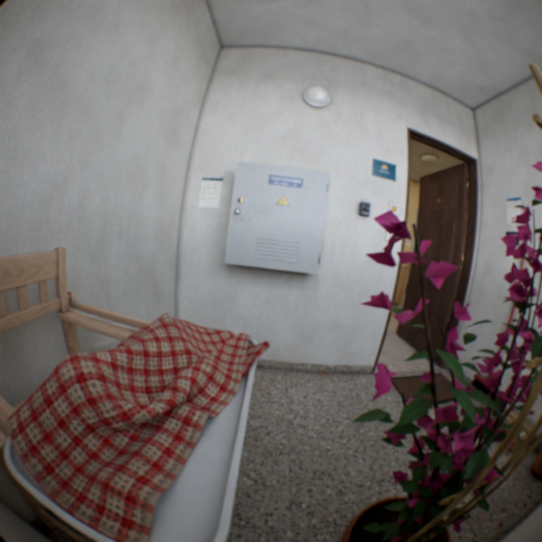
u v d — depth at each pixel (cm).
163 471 13.4
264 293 153.0
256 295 153.3
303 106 132.6
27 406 9.7
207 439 19.9
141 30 43.8
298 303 154.1
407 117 131.8
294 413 114.1
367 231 146.5
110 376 18.4
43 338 41.5
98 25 25.0
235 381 31.1
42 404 10.8
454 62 83.0
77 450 11.2
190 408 22.2
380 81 126.8
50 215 42.4
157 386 24.7
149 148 88.3
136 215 91.9
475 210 143.3
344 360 161.2
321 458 80.9
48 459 8.1
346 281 151.8
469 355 138.2
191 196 142.9
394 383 144.5
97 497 7.6
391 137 135.2
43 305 33.3
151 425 18.9
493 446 62.0
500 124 97.8
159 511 9.5
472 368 25.1
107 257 75.0
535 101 53.0
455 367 17.6
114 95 51.8
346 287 152.4
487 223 133.8
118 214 78.0
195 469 15.4
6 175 23.1
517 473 35.1
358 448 86.3
